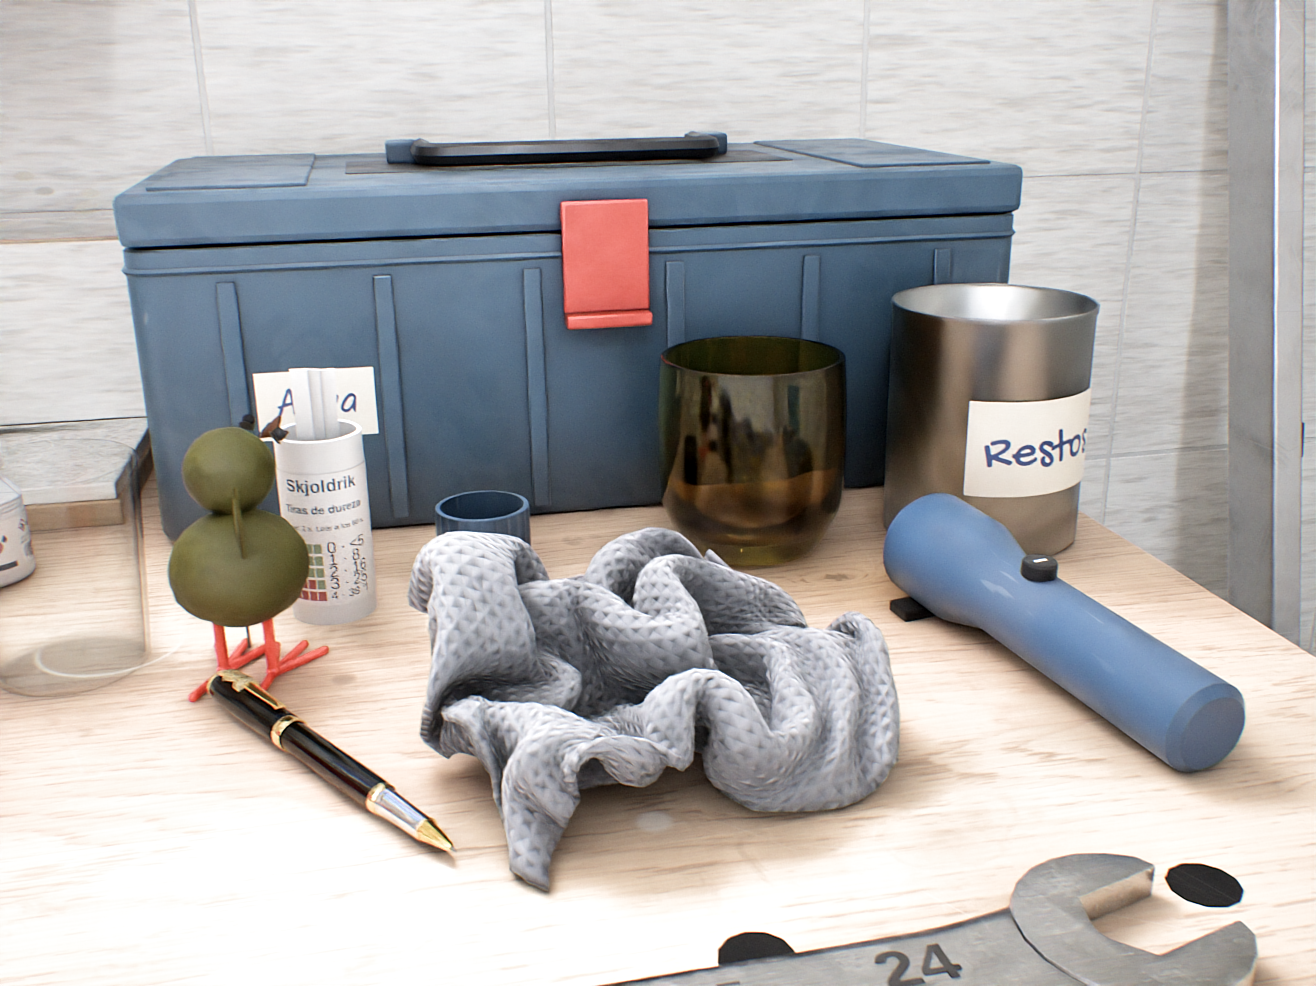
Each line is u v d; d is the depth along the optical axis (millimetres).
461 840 358
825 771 366
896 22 816
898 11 814
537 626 406
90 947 317
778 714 382
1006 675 447
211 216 531
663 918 324
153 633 488
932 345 527
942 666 454
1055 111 857
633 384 594
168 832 363
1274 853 347
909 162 605
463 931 321
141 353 547
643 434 602
